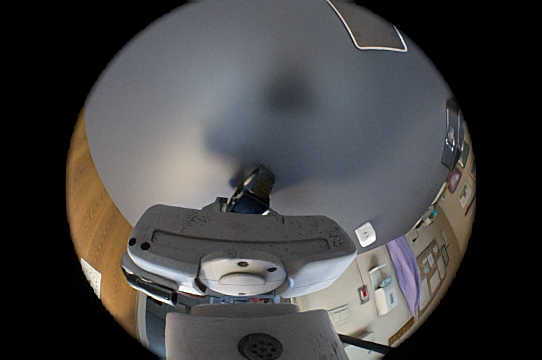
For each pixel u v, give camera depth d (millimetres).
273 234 103
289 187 185
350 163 164
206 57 72
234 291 74
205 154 145
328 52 73
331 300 466
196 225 93
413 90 69
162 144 127
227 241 89
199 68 79
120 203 191
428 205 323
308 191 192
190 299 2297
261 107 117
